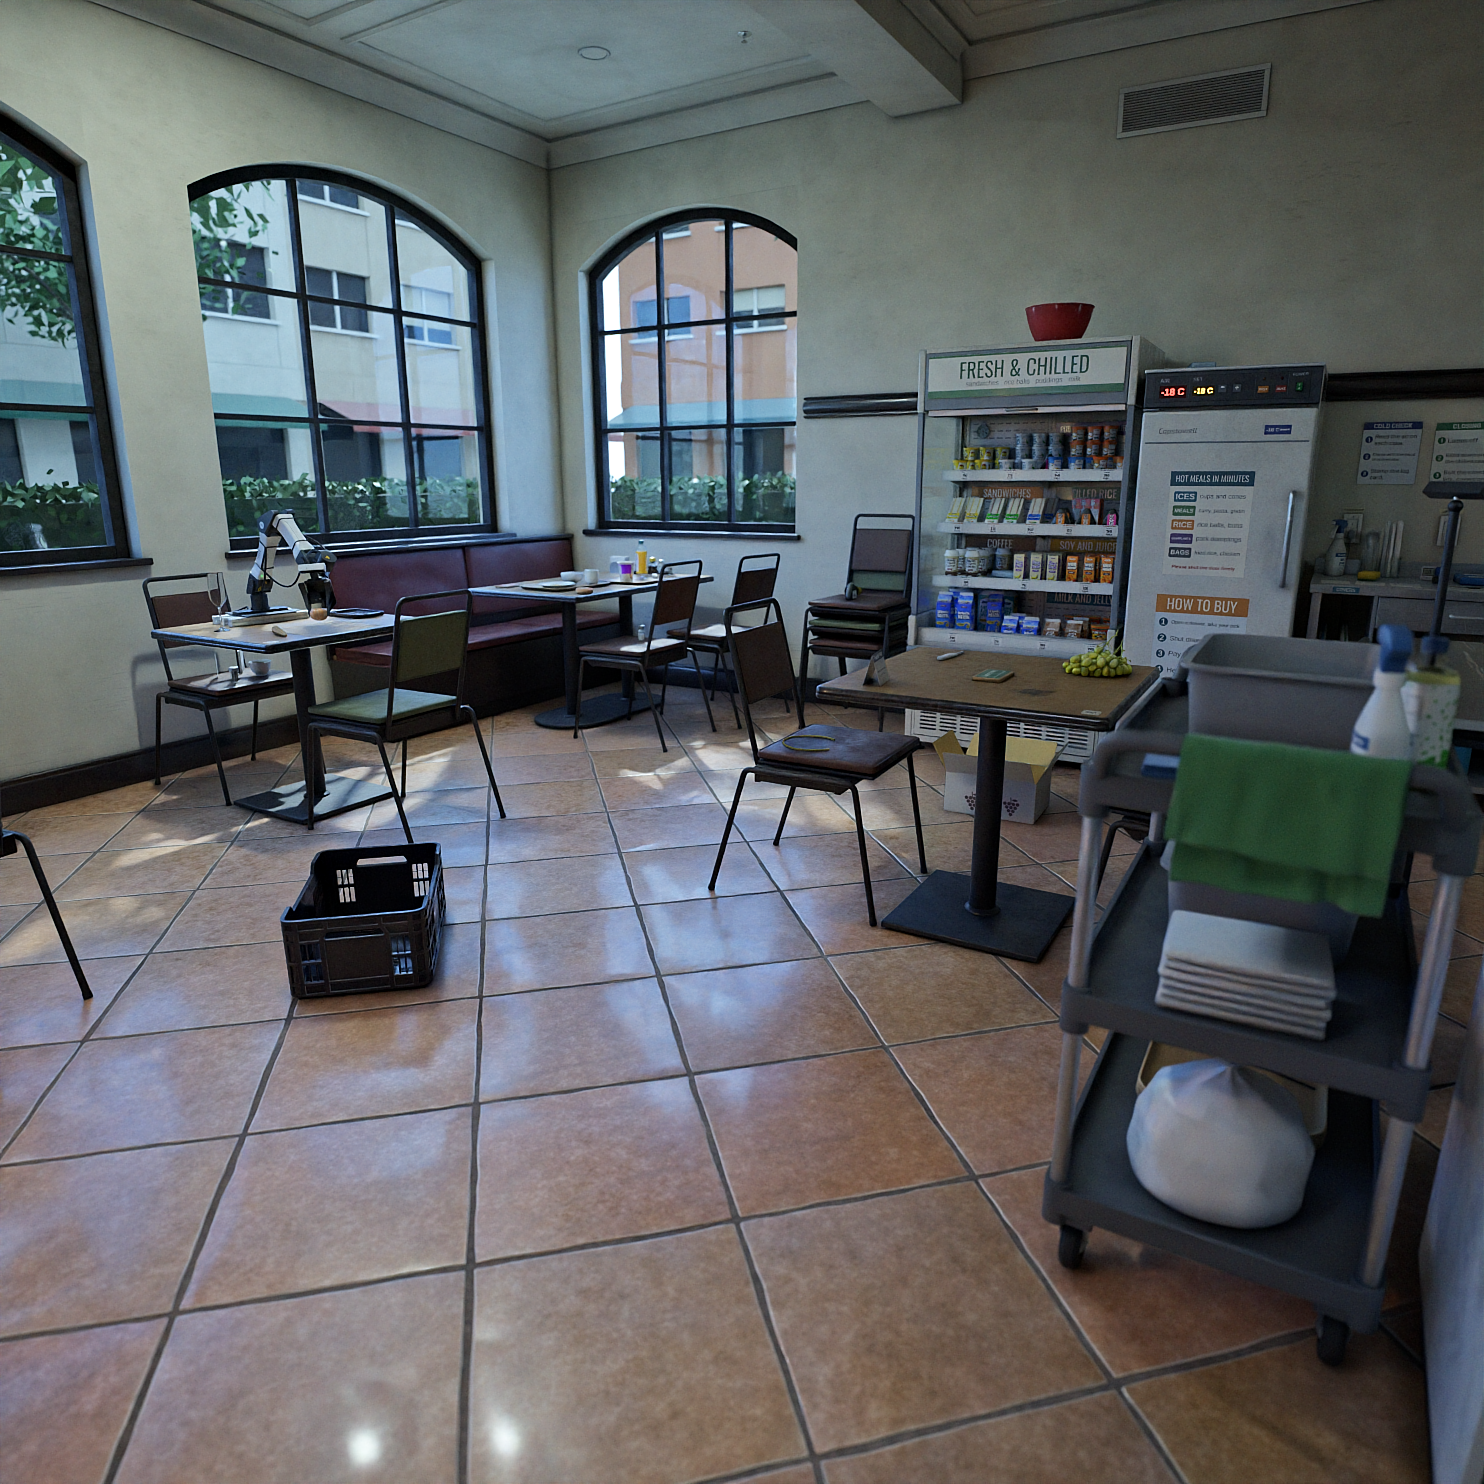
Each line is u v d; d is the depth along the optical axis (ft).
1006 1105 6.556
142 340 13.091
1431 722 4.202
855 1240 5.387
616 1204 5.668
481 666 17.103
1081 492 14.838
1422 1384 4.437
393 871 9.423
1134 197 14.023
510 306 18.703
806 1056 7.153
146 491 13.404
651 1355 4.666
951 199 15.336
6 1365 4.559
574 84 15.910
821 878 10.356
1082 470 13.826
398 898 9.499
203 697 12.741
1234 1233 4.677
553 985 8.168
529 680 18.187
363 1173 5.920
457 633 11.448
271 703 15.463
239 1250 5.303
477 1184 5.833
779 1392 4.468
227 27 13.329
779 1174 5.913
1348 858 3.693
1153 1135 4.804
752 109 16.580
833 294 16.670
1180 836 4.013
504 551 19.074
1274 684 4.777
